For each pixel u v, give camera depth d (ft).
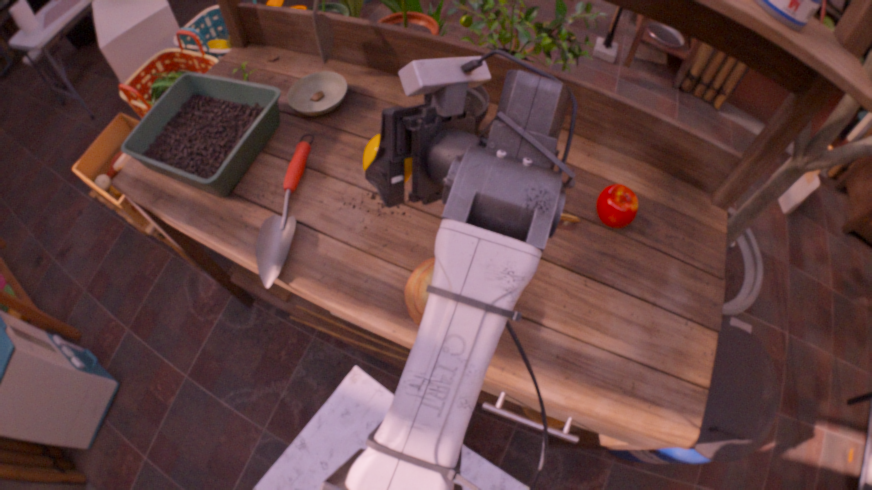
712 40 1.581
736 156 2.069
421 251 2.246
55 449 3.657
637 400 1.849
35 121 7.055
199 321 4.875
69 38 7.911
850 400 3.920
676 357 1.942
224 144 2.413
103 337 4.702
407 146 1.272
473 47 2.423
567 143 1.055
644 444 2.009
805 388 4.228
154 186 2.480
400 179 1.330
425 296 1.844
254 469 4.053
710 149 2.144
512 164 0.858
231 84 2.562
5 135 6.972
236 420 4.314
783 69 1.446
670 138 2.253
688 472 3.917
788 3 0.965
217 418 4.310
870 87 0.956
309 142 2.610
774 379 2.610
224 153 2.408
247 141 2.348
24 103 7.524
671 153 2.344
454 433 0.727
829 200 5.834
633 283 2.148
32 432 2.891
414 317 1.989
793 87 1.480
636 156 2.523
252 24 2.952
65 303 4.912
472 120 1.324
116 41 4.090
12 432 2.585
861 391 4.030
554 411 2.080
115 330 4.761
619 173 2.498
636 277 2.164
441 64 1.124
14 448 2.863
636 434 1.861
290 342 4.783
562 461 4.116
